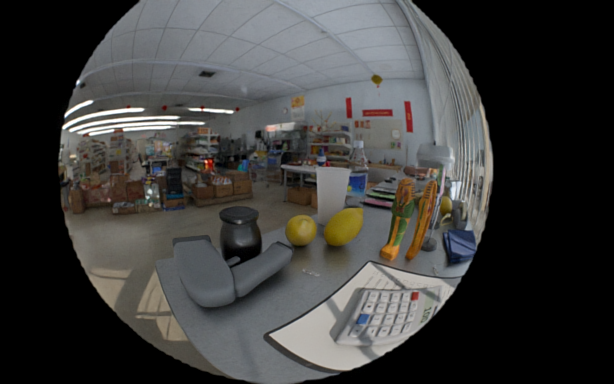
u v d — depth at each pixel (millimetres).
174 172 3064
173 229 1972
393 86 3355
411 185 225
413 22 683
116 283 591
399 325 64
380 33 1658
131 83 3071
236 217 240
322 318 135
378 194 694
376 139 3976
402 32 1317
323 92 5062
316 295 185
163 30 1518
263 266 207
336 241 297
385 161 3853
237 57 3165
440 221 293
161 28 1433
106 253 895
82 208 1324
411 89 2965
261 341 104
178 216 2430
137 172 6657
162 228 1932
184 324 105
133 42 1373
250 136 8118
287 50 2904
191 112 8589
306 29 2091
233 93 5908
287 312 156
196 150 7122
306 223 296
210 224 2295
